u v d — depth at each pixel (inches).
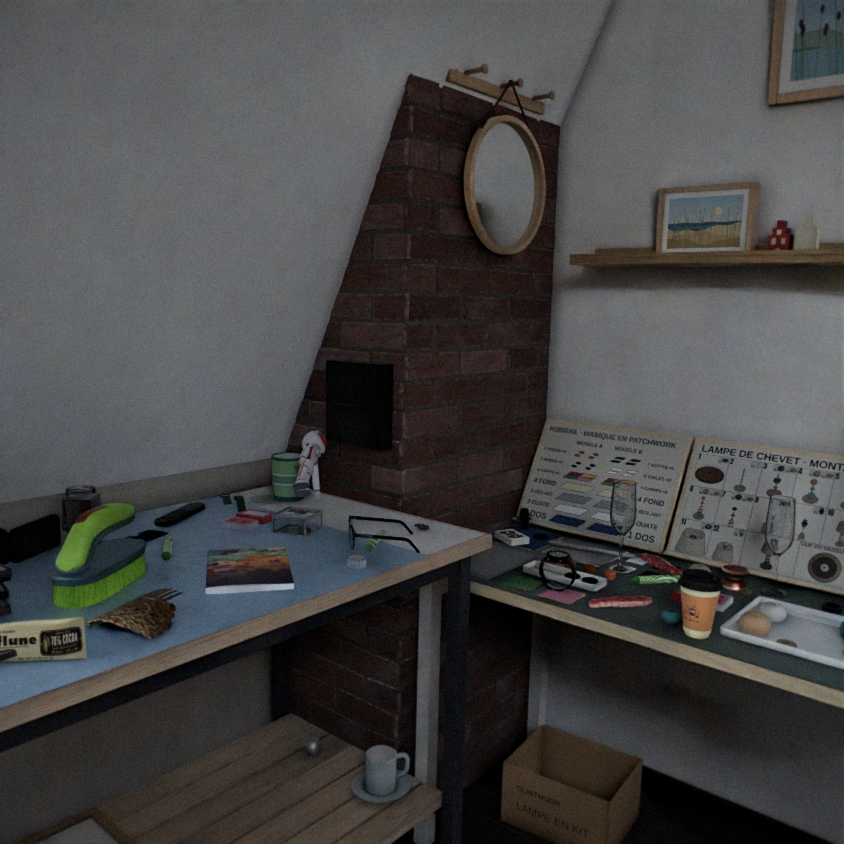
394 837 68.01
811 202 74.60
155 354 67.80
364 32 65.21
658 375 85.84
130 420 69.71
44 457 65.50
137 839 66.53
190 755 82.17
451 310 79.21
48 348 60.49
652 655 89.49
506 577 72.49
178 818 69.32
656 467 83.55
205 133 60.08
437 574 66.48
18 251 54.97
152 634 46.45
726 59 78.21
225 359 73.69
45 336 59.79
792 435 77.68
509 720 96.74
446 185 76.47
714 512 78.35
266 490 83.05
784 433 78.14
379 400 74.66
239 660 85.68
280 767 77.19
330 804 71.72
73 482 68.97
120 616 46.25
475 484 85.69
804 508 73.81
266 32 59.17
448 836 72.44
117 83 53.60
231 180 63.88
